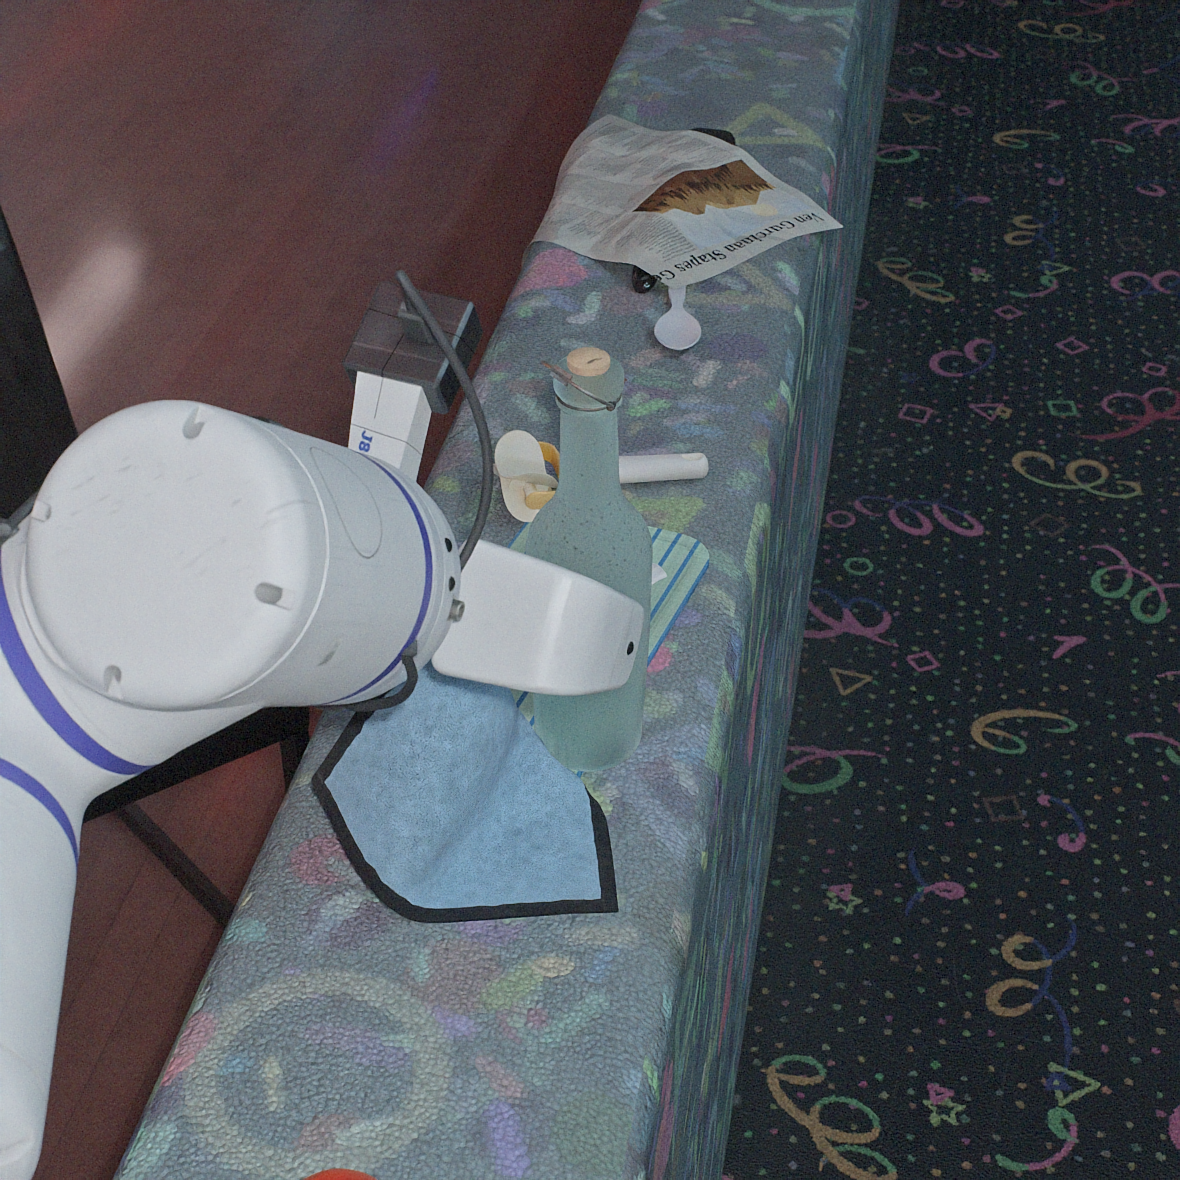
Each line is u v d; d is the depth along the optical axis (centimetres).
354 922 96.2
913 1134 195.4
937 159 381.4
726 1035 147.6
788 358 142.7
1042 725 245.6
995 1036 205.4
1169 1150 193.8
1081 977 212.0
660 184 158.3
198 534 61.6
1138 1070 201.8
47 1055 57.5
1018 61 421.9
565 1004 91.9
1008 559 274.3
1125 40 431.7
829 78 182.7
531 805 102.1
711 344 142.1
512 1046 89.9
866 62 226.7
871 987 210.9
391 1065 89.0
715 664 113.2
